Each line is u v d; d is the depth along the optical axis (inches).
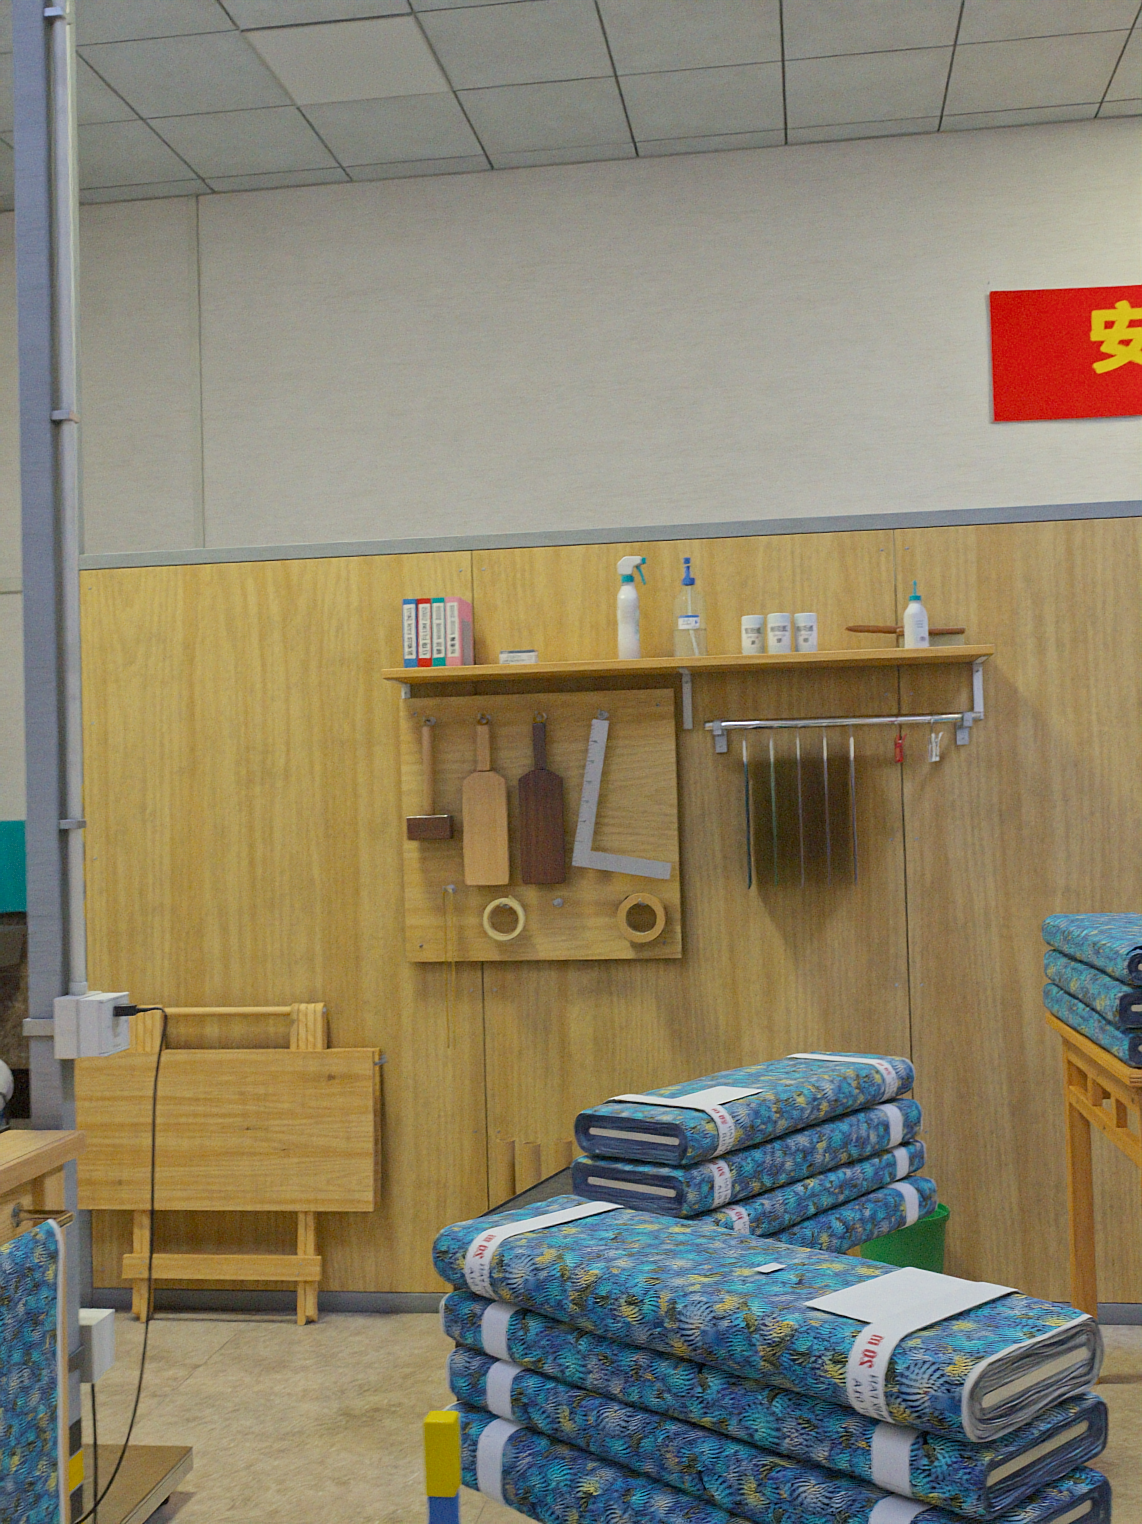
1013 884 153.49
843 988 155.47
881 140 256.09
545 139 253.20
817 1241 108.87
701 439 258.87
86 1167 161.64
